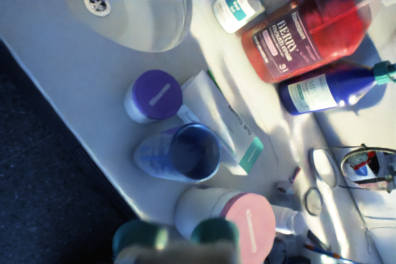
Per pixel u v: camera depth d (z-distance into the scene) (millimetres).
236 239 138
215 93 450
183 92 409
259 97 597
